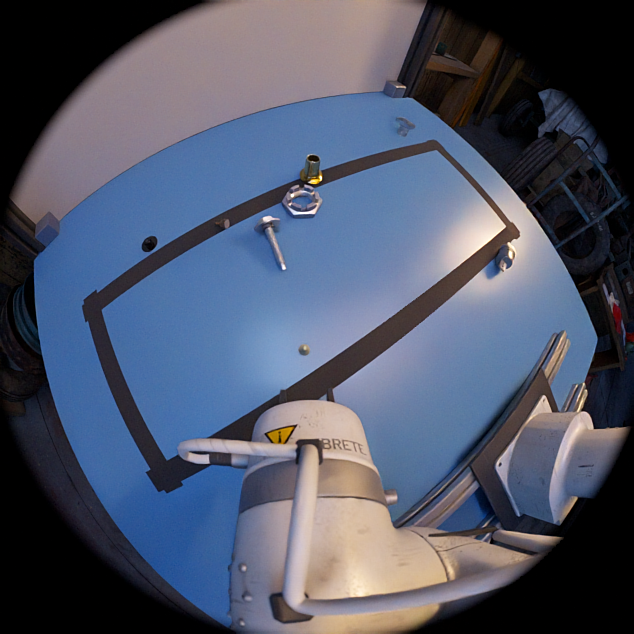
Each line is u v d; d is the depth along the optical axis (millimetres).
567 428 159
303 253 293
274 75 307
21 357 532
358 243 307
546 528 868
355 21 237
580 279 1508
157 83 206
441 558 65
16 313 504
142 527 174
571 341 324
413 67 366
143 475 198
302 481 58
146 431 213
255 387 245
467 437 255
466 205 361
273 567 55
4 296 530
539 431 195
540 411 233
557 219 1378
